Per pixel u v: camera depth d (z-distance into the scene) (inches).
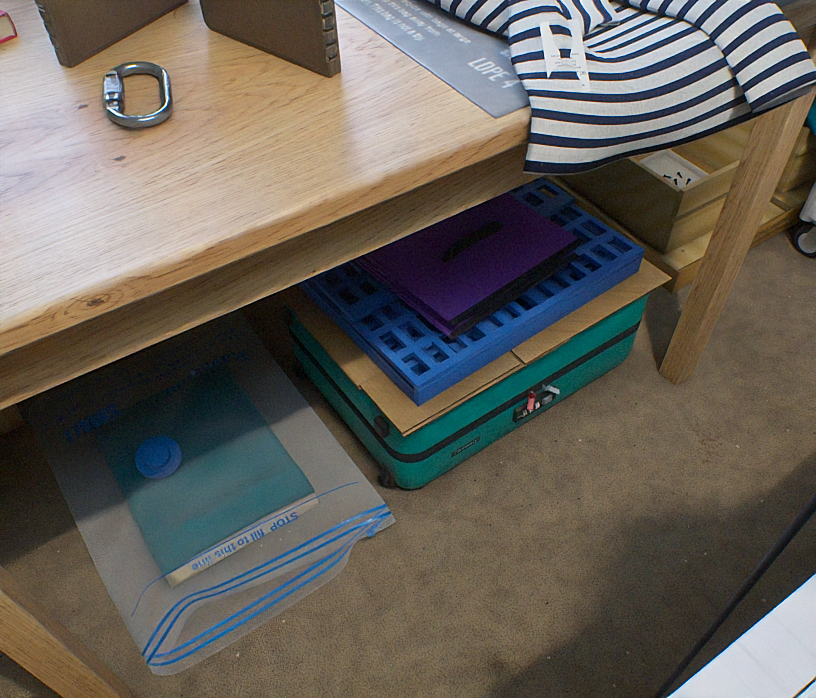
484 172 27.78
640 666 41.24
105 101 24.87
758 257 63.36
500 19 27.78
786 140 38.69
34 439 52.46
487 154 24.72
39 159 23.65
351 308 44.34
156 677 41.45
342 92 26.01
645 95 25.73
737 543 45.98
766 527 46.66
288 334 58.68
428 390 41.83
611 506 47.86
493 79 26.33
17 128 24.89
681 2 27.74
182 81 26.73
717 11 27.16
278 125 24.70
